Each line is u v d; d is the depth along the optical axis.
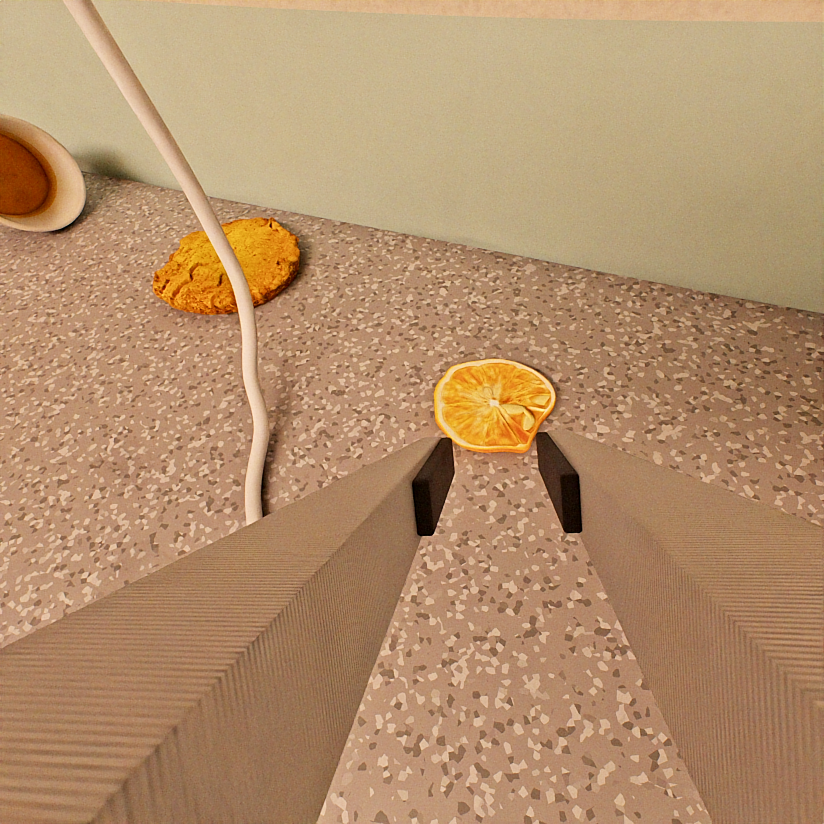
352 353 0.216
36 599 0.171
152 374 0.224
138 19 0.220
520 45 0.165
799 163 0.162
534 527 0.164
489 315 0.219
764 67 0.145
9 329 0.253
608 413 0.184
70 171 0.292
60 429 0.212
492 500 0.171
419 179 0.231
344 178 0.251
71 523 0.186
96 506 0.189
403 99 0.199
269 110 0.233
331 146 0.236
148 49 0.232
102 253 0.281
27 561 0.179
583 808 0.123
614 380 0.192
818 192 0.167
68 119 0.304
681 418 0.180
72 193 0.299
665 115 0.165
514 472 0.176
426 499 0.055
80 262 0.279
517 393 0.190
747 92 0.151
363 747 0.136
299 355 0.219
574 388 0.192
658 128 0.170
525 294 0.224
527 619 0.148
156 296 0.254
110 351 0.235
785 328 0.196
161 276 0.246
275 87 0.220
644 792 0.124
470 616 0.151
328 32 0.189
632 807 0.122
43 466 0.202
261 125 0.243
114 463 0.199
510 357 0.205
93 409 0.216
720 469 0.167
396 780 0.131
